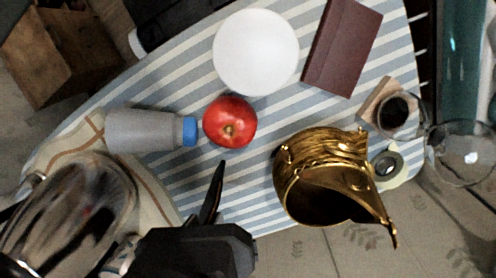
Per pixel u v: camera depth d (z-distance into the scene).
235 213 0.350
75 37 0.747
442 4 0.180
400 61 0.224
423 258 0.254
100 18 0.961
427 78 0.490
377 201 0.153
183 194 0.339
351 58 0.219
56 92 0.729
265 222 0.356
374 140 0.275
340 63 0.223
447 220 0.273
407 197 0.356
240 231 0.186
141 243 0.182
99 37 0.904
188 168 0.315
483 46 0.155
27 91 0.704
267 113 0.269
